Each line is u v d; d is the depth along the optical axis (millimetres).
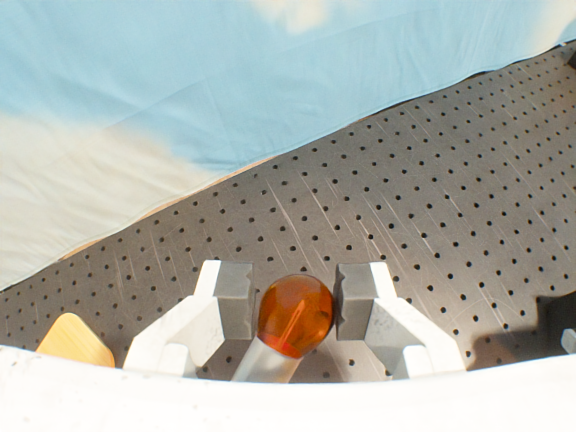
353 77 355
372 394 56
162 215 393
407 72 384
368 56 338
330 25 284
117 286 359
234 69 290
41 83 212
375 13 292
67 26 188
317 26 280
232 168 402
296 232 363
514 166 364
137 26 217
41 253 362
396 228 350
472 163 374
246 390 58
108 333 335
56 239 359
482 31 367
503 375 56
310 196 380
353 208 367
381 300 88
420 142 395
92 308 350
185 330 81
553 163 359
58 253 378
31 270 373
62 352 320
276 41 278
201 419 51
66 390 53
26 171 264
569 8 387
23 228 318
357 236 352
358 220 360
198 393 56
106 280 364
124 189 349
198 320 84
